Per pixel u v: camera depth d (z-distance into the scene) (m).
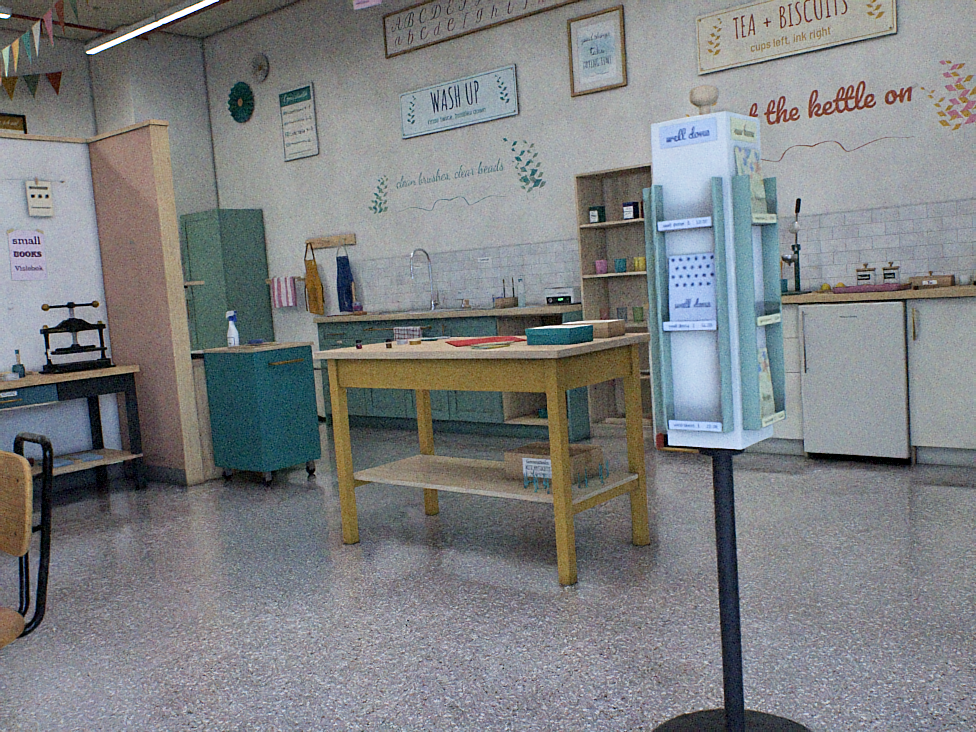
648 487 4.707
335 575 3.624
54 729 2.465
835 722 2.203
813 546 3.554
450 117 7.163
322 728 2.361
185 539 4.341
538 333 3.453
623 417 6.405
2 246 5.464
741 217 1.851
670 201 1.932
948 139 4.995
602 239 6.379
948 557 3.316
